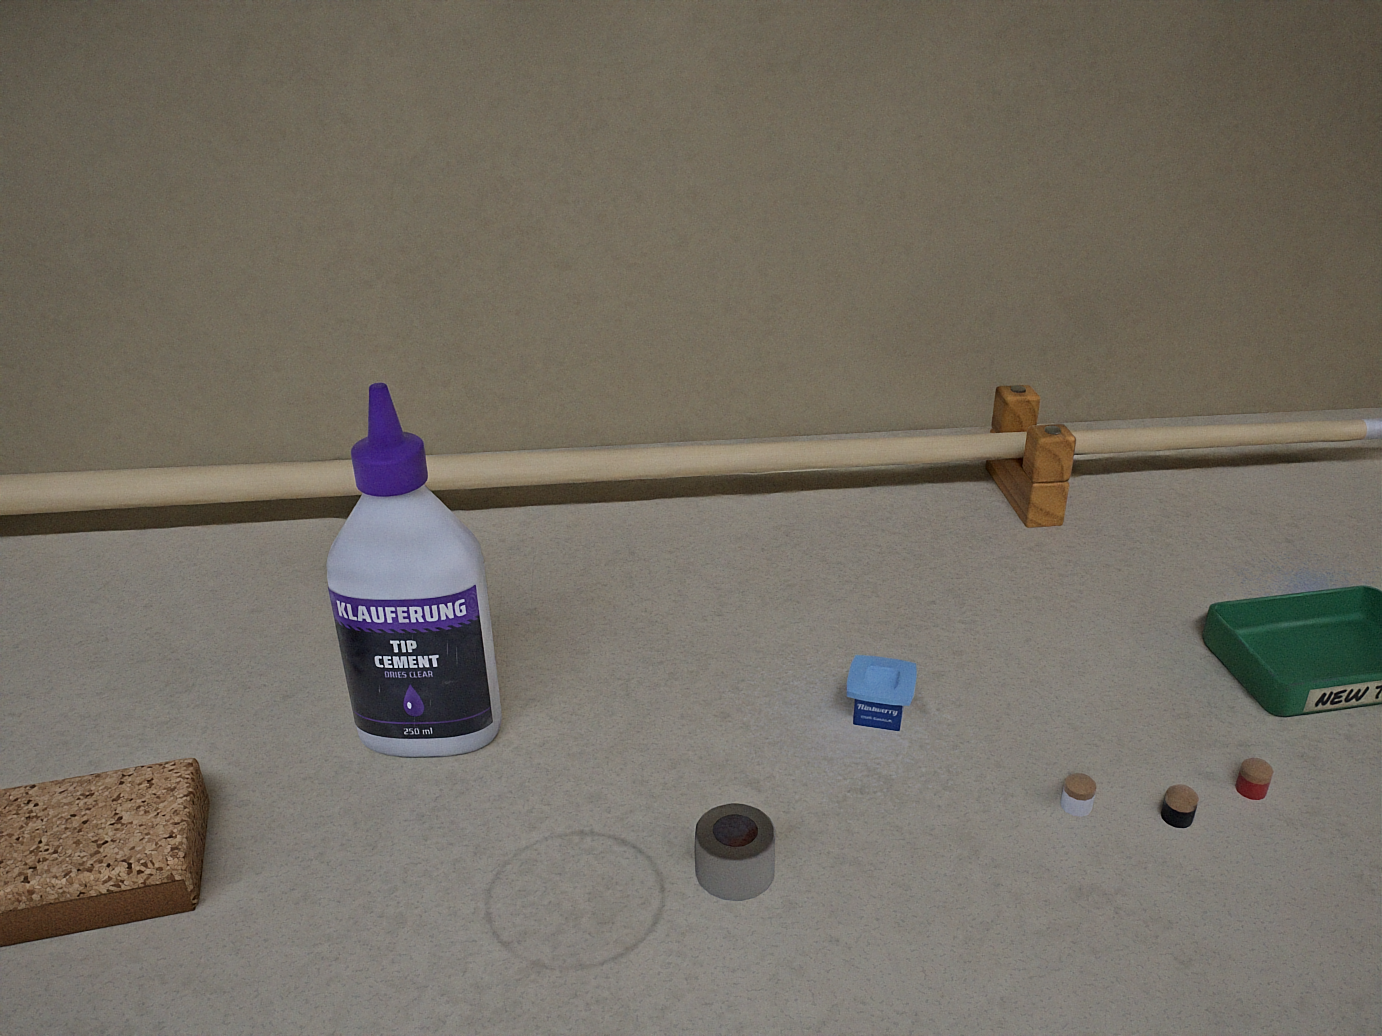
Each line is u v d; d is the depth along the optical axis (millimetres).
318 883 463
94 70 658
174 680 579
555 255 739
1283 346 821
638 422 801
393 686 504
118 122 673
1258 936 434
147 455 778
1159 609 625
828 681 574
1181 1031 399
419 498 477
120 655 597
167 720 552
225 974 424
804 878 464
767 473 767
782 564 669
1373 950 427
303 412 774
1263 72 724
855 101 710
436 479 676
